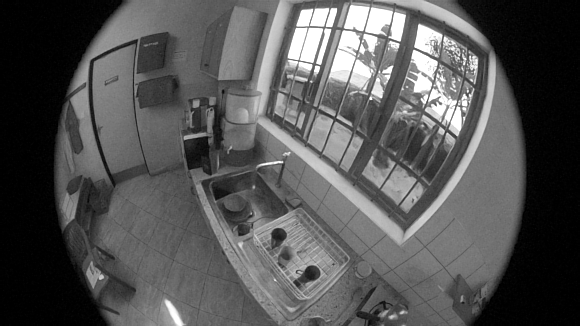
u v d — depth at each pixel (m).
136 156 1.505
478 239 0.216
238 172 1.083
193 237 1.398
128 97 0.991
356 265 0.691
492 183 0.175
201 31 1.112
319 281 0.624
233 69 0.994
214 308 0.895
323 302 0.531
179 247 1.239
